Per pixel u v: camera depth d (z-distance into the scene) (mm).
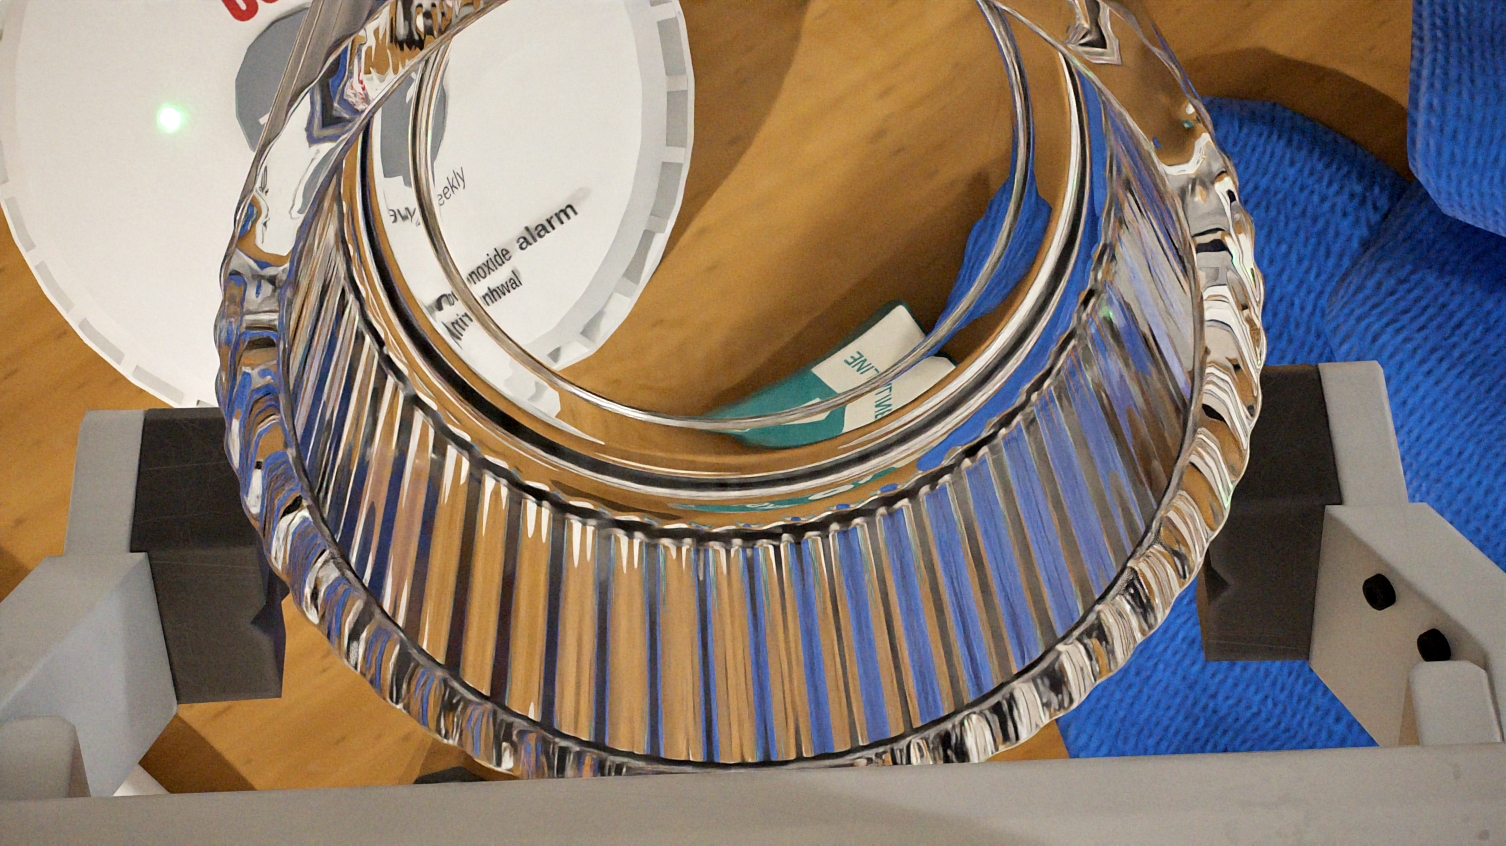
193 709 619
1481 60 582
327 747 620
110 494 306
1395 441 307
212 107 572
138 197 574
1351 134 612
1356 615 305
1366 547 299
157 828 272
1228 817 270
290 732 620
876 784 274
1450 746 275
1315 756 275
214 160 573
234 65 572
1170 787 272
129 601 302
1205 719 612
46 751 287
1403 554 298
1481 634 291
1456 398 585
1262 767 274
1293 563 307
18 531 616
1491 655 290
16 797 284
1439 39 587
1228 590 309
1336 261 604
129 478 308
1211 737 612
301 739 620
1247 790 272
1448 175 579
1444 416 585
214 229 574
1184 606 609
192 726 619
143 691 309
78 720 301
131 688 307
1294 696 611
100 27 572
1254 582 309
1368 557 299
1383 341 588
